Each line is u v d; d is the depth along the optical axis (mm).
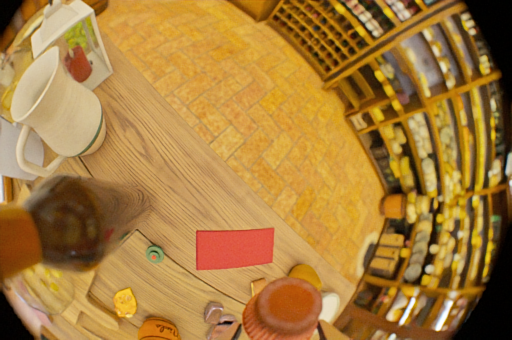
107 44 248
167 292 231
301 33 1399
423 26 431
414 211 1368
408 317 552
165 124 285
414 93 1097
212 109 1138
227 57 1262
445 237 803
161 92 1017
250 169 1171
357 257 1513
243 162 1160
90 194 75
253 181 1165
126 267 214
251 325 96
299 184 1310
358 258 1520
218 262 276
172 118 292
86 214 65
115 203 107
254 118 1251
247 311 116
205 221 285
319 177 1408
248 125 1222
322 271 365
